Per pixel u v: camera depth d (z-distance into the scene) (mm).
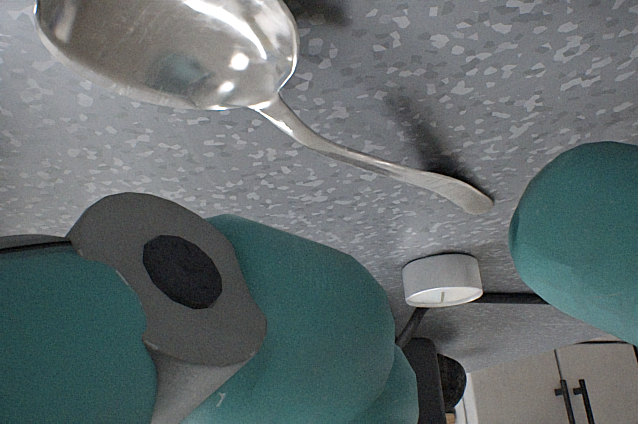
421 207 228
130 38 120
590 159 76
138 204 55
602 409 2263
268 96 128
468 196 215
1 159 172
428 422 361
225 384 55
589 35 139
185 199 206
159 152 175
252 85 129
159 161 180
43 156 172
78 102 149
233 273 58
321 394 63
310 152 181
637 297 66
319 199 214
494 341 525
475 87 156
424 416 362
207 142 171
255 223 65
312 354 60
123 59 122
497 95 160
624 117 176
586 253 71
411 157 189
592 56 147
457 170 201
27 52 130
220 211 218
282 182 199
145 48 123
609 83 159
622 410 2297
